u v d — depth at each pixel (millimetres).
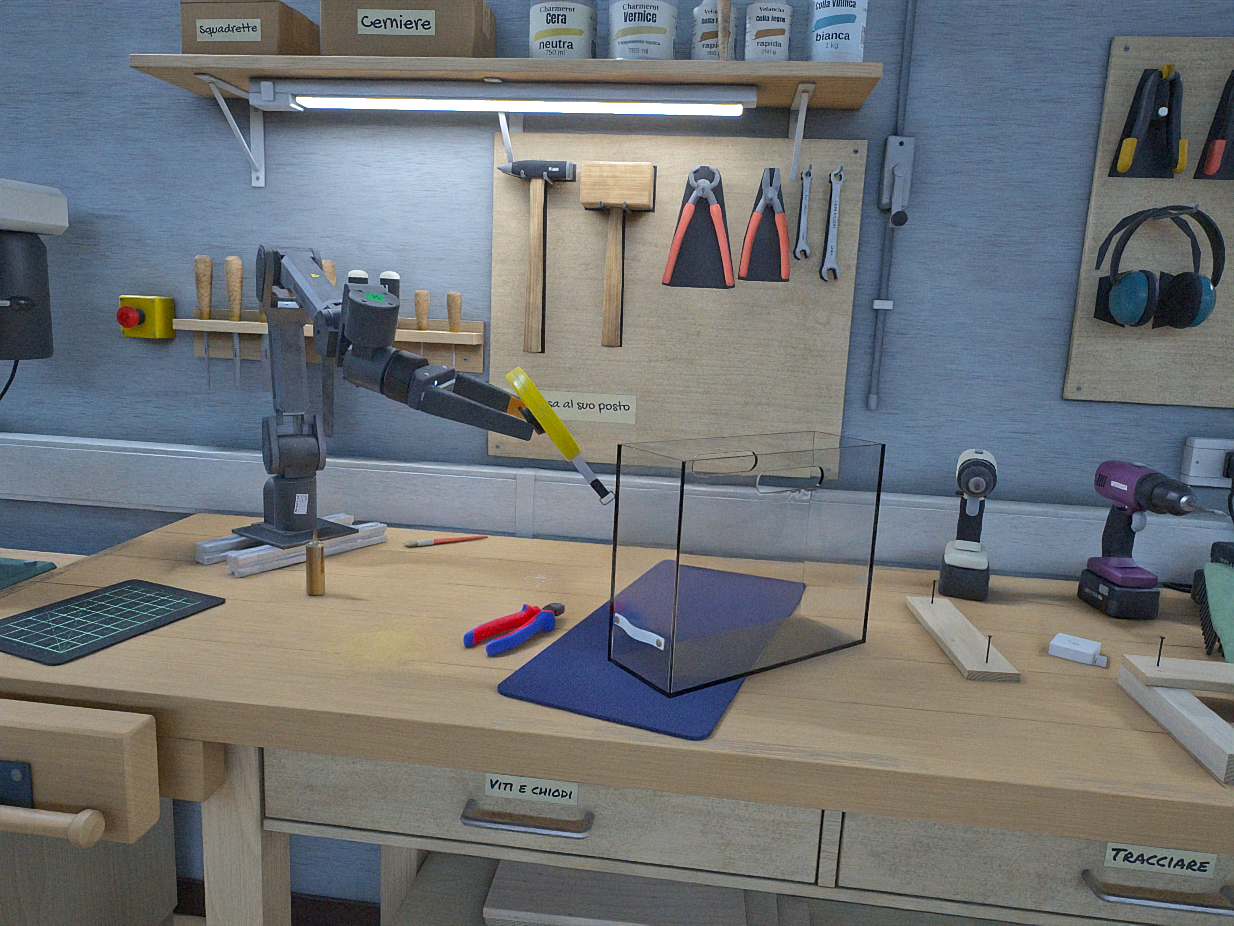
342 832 960
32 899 1356
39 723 816
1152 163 1353
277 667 957
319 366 1601
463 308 1548
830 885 896
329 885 1789
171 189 1579
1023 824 792
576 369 1524
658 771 829
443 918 1435
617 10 1289
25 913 1344
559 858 931
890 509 1452
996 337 1441
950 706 935
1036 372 1443
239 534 1350
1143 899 818
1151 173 1356
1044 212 1400
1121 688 1002
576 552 1448
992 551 1443
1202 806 768
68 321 1650
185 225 1588
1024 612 1249
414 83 1341
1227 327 1379
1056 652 1089
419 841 949
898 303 1452
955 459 1483
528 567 1355
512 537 1522
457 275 1539
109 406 1669
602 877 1473
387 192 1530
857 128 1414
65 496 1646
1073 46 1354
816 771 809
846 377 1483
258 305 1596
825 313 1454
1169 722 899
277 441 1316
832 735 859
